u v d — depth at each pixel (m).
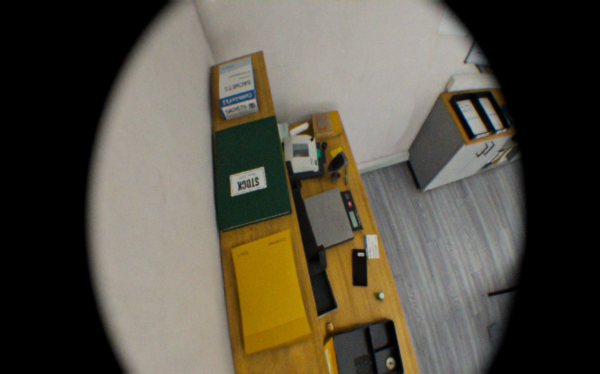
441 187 2.129
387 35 1.021
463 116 1.362
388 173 2.195
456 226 1.994
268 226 0.578
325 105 1.342
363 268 1.016
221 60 0.910
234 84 0.682
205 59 0.738
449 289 1.814
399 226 2.016
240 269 0.516
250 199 0.582
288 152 1.087
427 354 1.659
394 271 1.888
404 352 0.901
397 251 1.943
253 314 0.482
